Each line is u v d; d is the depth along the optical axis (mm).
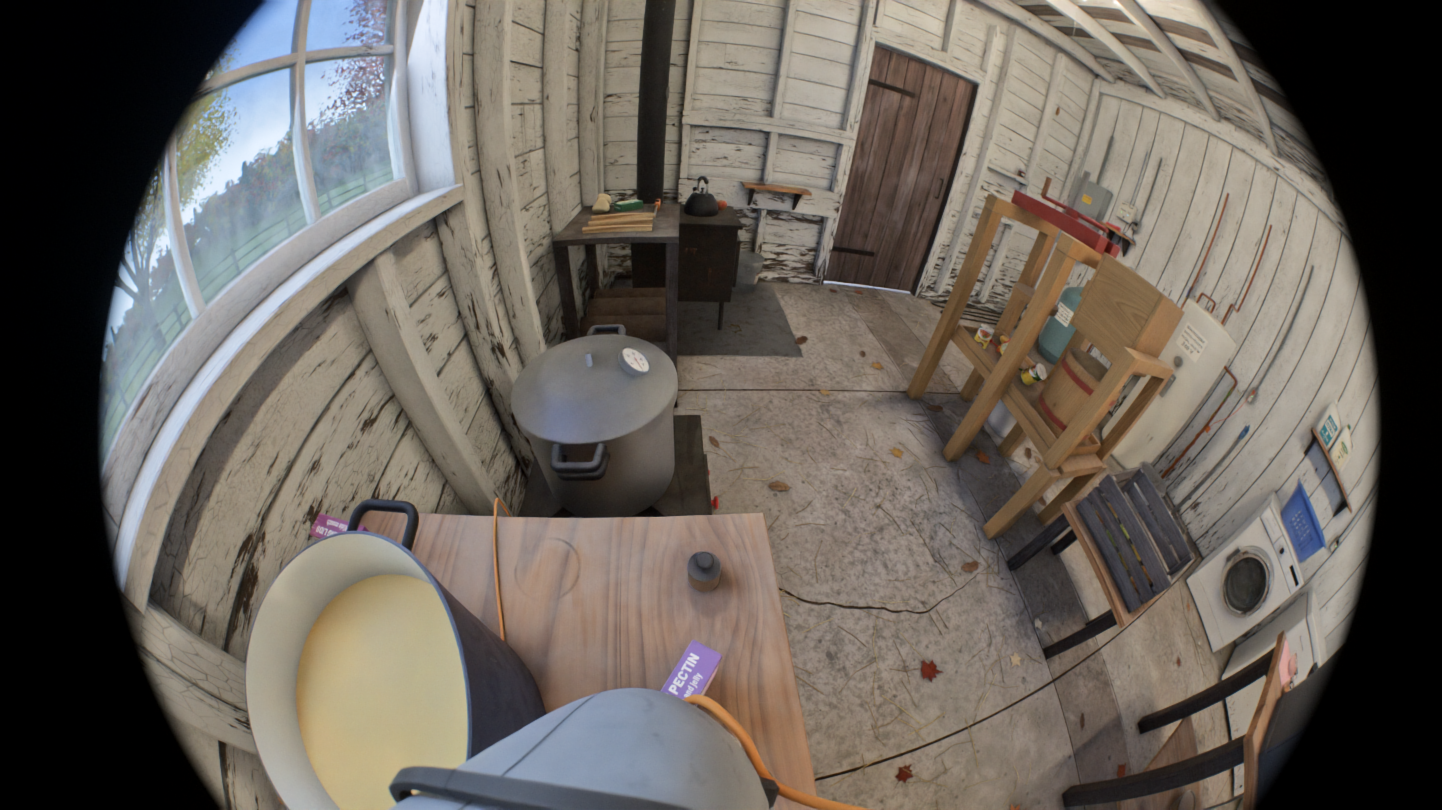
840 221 2715
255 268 184
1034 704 914
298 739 86
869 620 1178
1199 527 1400
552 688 282
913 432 1877
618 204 1422
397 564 218
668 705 84
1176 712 541
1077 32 963
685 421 1123
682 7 1432
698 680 230
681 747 62
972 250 1443
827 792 770
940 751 842
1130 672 914
